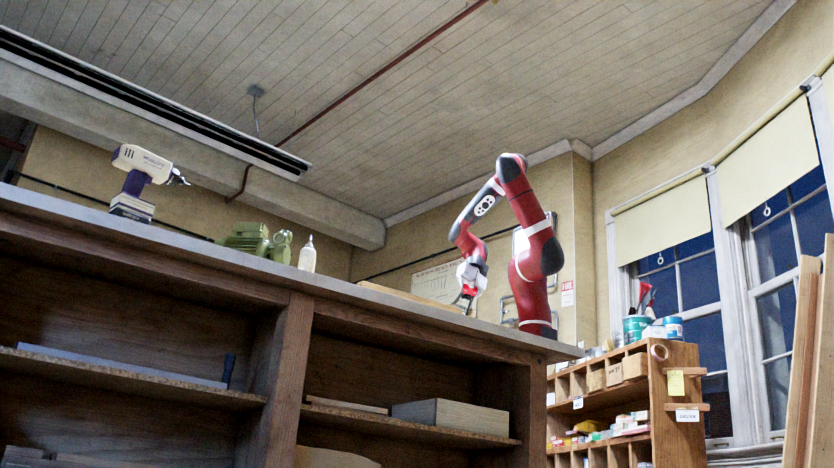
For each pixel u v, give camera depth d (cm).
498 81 481.1
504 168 259.2
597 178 547.3
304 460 203.2
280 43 459.8
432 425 232.7
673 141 478.5
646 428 313.2
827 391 281.7
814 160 336.8
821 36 345.6
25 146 595.9
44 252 195.5
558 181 543.7
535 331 260.9
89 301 209.9
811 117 363.6
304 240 721.0
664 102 486.7
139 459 204.4
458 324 230.1
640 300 374.2
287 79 498.4
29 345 167.8
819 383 283.5
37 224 171.1
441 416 233.7
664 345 329.7
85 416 199.3
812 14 355.3
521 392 256.0
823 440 273.8
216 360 227.9
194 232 636.9
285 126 560.5
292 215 656.5
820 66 332.7
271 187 635.6
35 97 507.0
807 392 308.1
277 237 209.8
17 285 199.1
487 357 248.7
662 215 465.0
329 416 213.2
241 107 538.4
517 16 417.2
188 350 223.5
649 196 477.1
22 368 181.1
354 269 745.7
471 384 287.4
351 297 211.2
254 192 621.4
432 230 656.0
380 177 631.9
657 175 484.9
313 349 250.1
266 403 198.3
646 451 327.6
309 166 520.8
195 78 505.2
